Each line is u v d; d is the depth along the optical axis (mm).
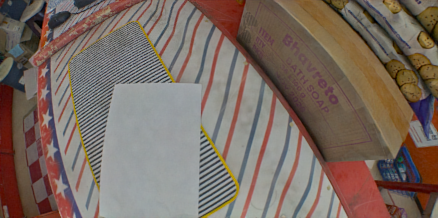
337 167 263
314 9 184
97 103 304
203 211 242
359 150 163
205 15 350
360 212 225
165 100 305
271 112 270
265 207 245
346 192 243
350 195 240
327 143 227
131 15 399
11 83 978
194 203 246
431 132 585
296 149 249
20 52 1160
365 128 144
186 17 348
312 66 192
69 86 323
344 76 149
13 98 1173
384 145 122
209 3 411
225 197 250
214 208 244
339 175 257
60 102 309
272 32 230
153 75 324
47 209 839
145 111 298
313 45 172
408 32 120
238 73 295
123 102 304
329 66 164
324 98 197
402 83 161
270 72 296
